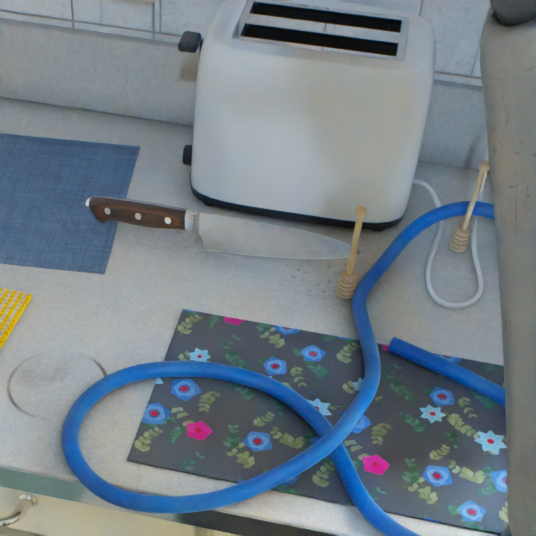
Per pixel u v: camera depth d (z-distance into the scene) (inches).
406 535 29.79
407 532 29.84
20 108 46.93
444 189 43.54
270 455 32.45
